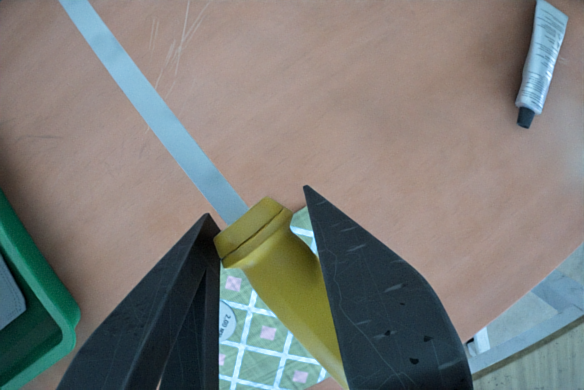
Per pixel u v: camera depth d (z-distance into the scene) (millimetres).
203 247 128
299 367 350
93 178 332
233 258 122
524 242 338
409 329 70
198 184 128
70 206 335
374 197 333
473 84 321
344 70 320
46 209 335
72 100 323
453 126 326
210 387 112
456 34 316
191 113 325
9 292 330
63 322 296
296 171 331
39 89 321
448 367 62
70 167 330
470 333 349
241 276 339
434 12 313
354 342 72
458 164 330
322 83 322
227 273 339
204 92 323
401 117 325
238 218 127
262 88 322
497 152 328
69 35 315
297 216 333
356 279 87
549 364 451
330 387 356
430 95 323
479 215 335
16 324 347
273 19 315
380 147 328
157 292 104
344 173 331
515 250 339
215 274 132
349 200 333
